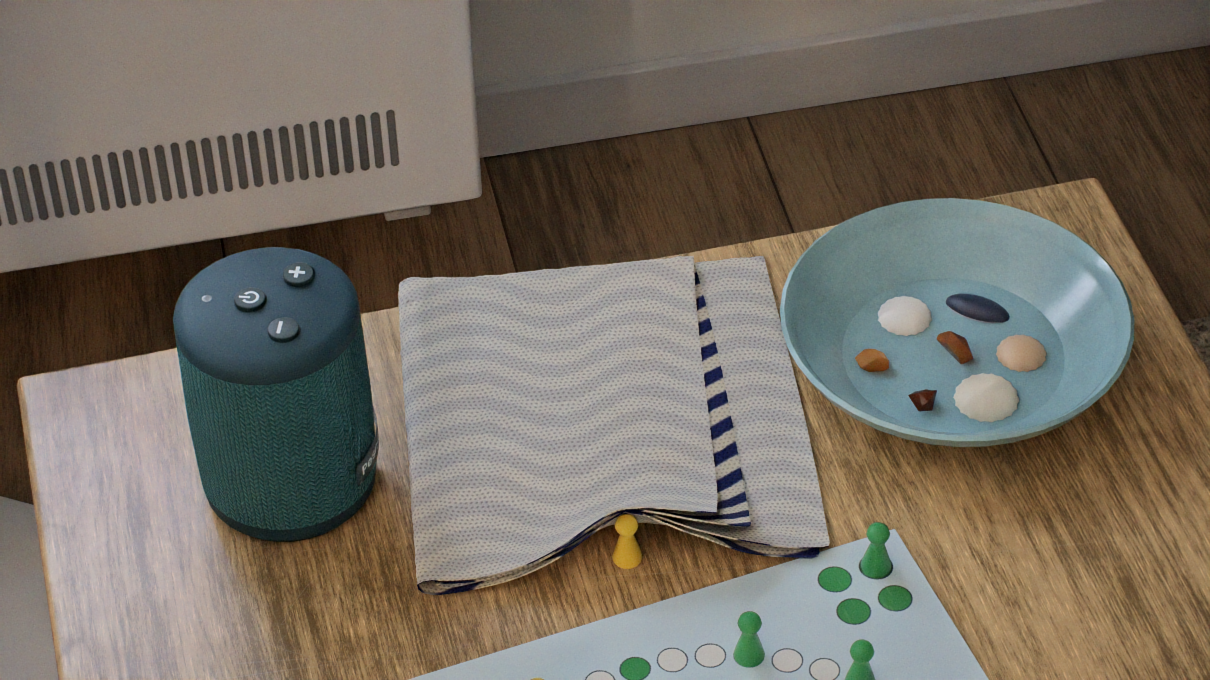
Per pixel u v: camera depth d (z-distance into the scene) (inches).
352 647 45.63
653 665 45.13
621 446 48.49
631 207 79.62
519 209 79.66
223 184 69.66
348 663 45.39
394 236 78.95
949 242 51.32
